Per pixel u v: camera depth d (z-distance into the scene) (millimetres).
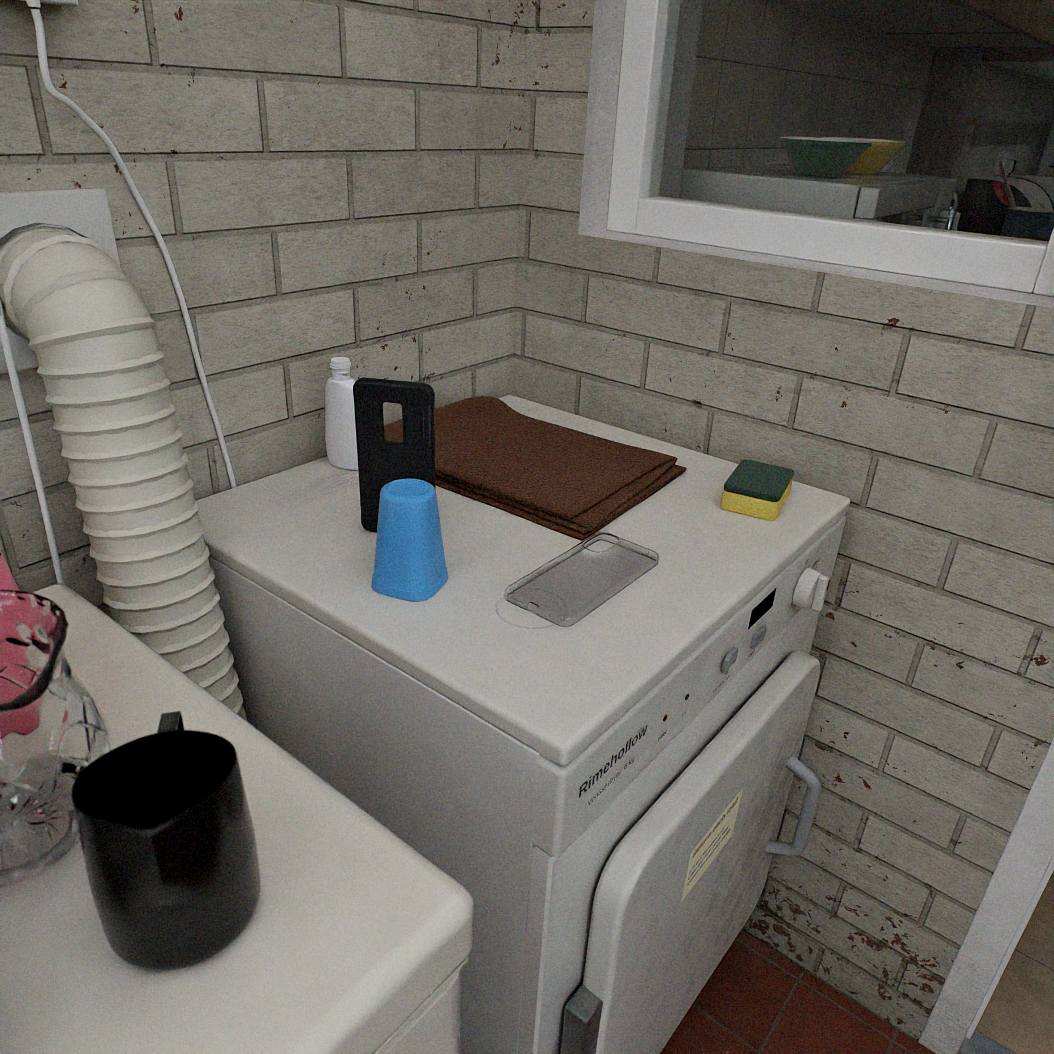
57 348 662
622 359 1191
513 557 837
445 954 469
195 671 790
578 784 629
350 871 490
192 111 803
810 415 1041
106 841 382
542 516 904
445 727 679
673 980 954
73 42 706
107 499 710
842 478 1042
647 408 1192
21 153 703
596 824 698
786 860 1312
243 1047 397
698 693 785
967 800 1081
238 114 839
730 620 797
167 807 471
